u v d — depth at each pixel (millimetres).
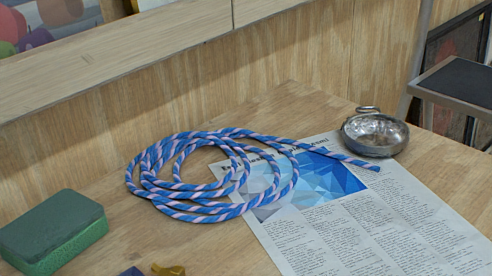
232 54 841
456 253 515
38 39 545
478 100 996
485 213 563
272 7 741
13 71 502
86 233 521
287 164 641
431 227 546
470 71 1098
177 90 785
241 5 695
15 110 519
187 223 558
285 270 501
